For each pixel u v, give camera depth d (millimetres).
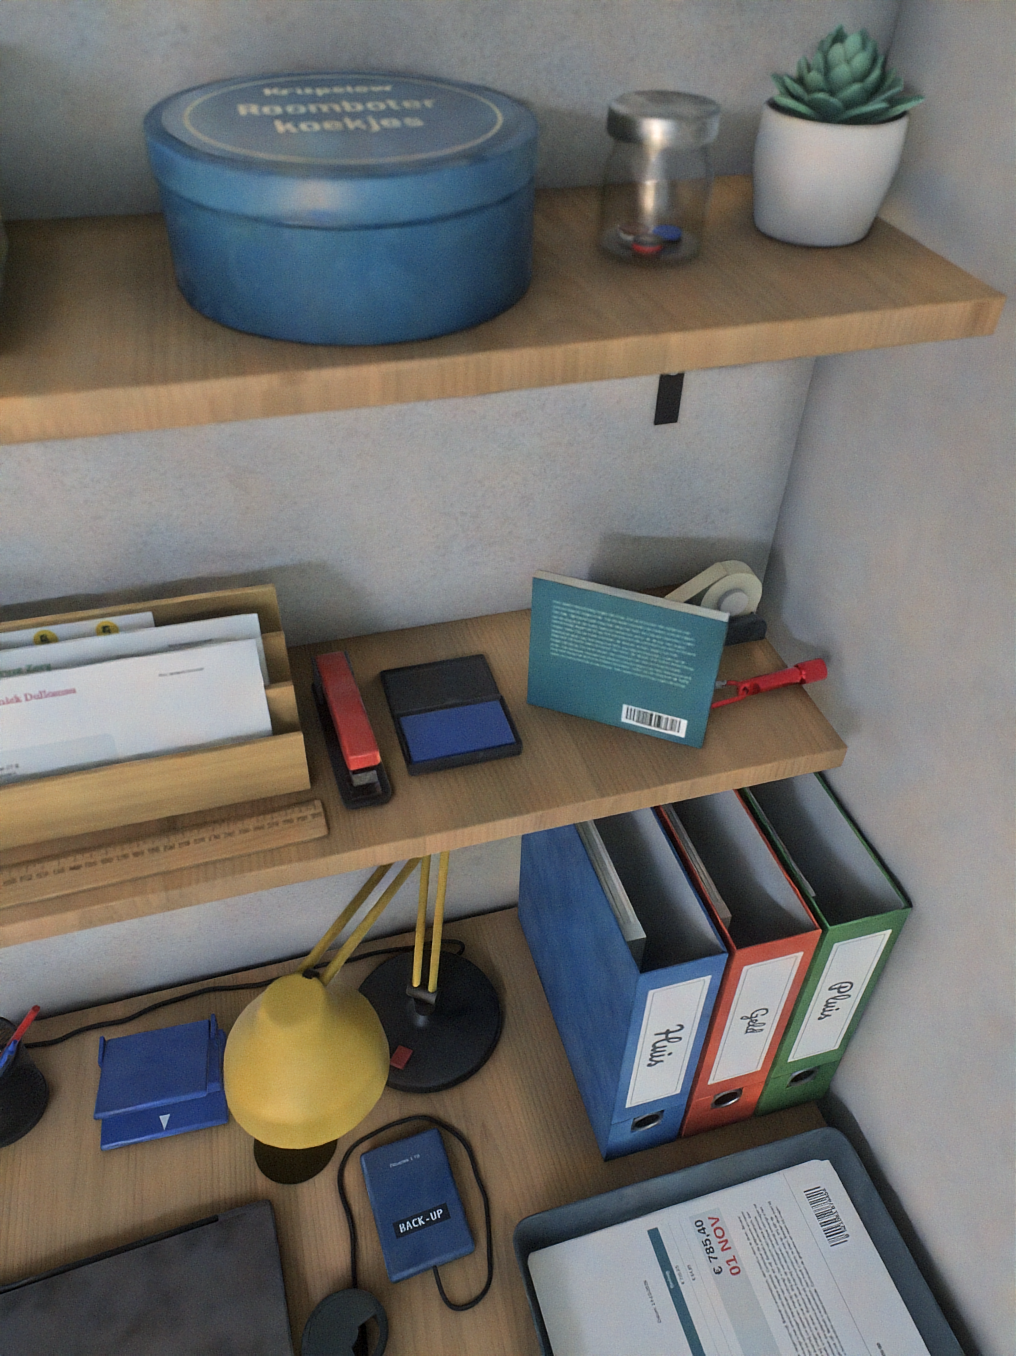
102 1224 933
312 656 860
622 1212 939
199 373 471
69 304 523
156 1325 856
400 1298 894
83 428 465
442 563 858
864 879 880
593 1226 934
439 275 486
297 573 823
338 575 836
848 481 815
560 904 972
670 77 661
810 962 846
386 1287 900
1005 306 627
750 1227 935
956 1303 878
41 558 752
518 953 1148
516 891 1196
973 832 742
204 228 479
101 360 478
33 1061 1000
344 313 484
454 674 844
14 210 605
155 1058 986
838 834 909
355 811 736
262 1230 910
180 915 1053
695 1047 877
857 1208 950
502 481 822
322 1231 932
